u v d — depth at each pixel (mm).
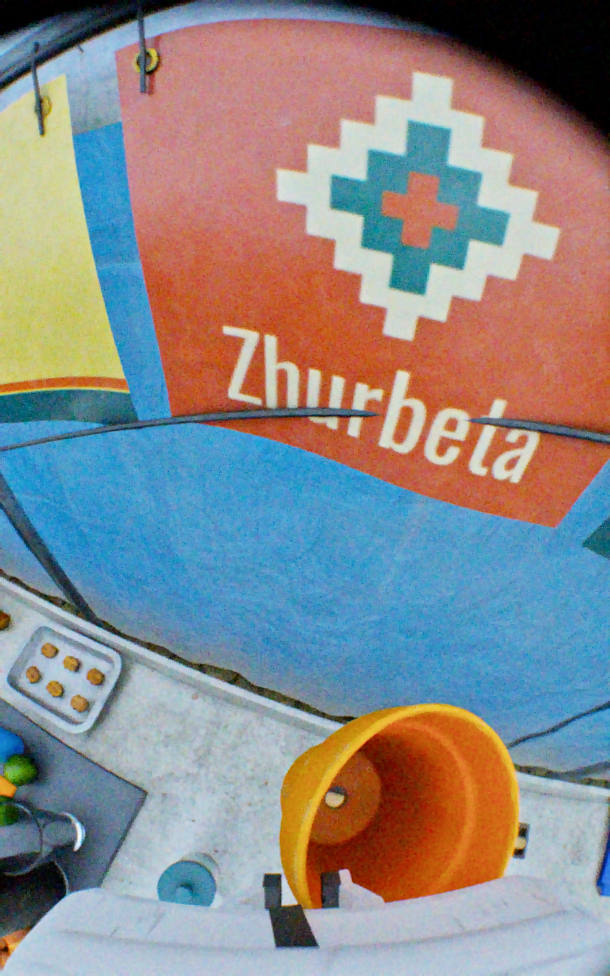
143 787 468
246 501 579
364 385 264
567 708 652
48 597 1715
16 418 493
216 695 543
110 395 390
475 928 62
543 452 230
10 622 656
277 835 418
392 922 78
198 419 365
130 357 444
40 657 605
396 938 70
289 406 320
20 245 249
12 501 807
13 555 1423
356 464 336
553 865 307
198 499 603
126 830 414
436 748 183
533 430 217
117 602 1217
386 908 87
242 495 570
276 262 208
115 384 370
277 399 319
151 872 388
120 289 363
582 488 234
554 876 294
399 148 111
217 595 861
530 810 375
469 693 791
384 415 276
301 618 786
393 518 471
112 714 541
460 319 189
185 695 559
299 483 513
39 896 286
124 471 671
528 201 103
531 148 74
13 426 679
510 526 409
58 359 372
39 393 442
